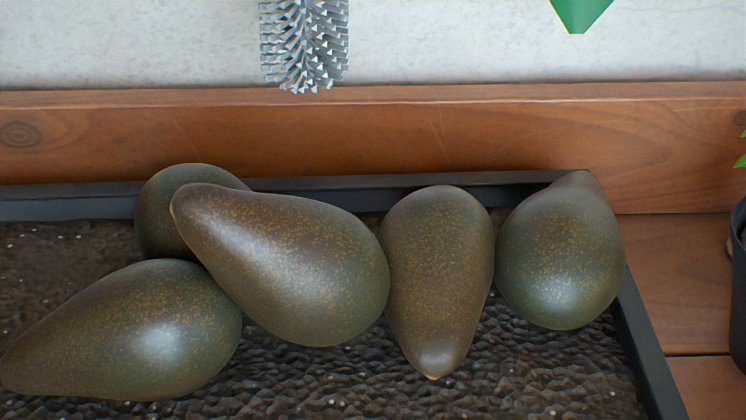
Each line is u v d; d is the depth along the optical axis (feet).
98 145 2.205
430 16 2.228
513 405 1.783
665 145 2.288
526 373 1.826
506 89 2.228
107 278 1.694
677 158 2.309
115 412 1.751
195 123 2.189
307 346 1.879
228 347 1.709
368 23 2.229
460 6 2.219
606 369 1.837
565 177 2.029
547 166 2.301
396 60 2.282
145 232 1.862
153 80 2.276
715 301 2.179
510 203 2.205
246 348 1.877
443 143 2.252
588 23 2.014
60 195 2.109
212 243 1.624
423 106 2.197
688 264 2.268
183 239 1.657
